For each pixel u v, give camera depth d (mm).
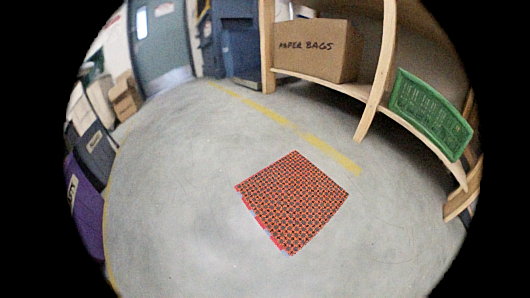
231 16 852
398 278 98
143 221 223
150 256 156
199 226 253
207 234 241
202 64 1558
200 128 549
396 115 305
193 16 900
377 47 484
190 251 203
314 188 330
